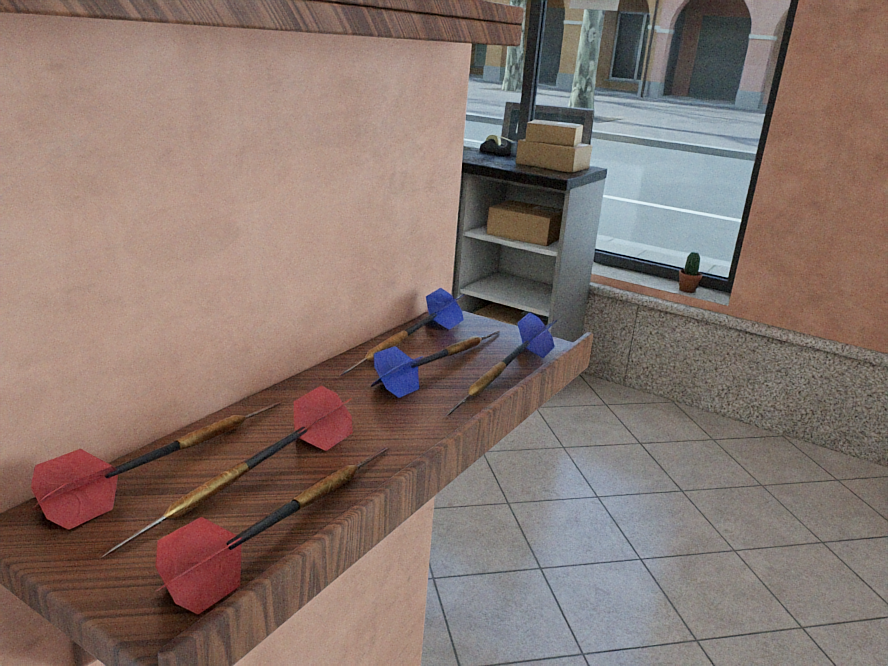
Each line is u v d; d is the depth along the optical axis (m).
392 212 0.543
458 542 2.090
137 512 0.344
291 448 0.406
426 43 0.525
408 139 0.537
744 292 2.781
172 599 0.295
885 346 2.571
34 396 0.339
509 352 0.553
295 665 0.593
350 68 0.464
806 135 2.524
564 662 1.711
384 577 0.685
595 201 2.872
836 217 2.543
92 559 0.313
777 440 2.788
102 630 0.278
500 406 0.448
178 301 0.396
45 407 0.346
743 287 2.778
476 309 3.200
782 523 2.288
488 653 1.720
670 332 2.963
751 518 2.301
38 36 0.300
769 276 2.717
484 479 2.398
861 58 2.378
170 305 0.392
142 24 0.337
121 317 0.368
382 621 0.705
